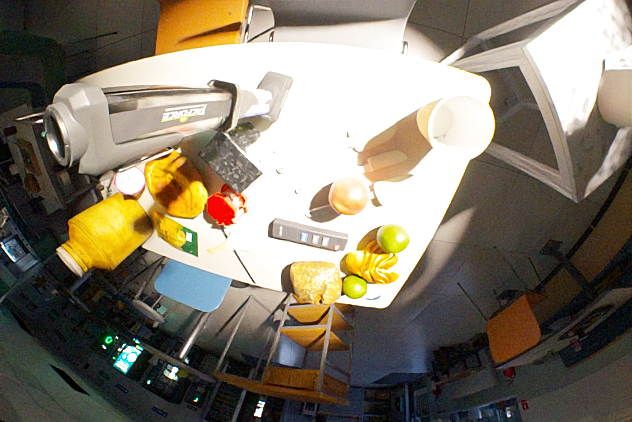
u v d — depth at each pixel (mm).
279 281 640
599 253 821
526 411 948
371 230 474
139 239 569
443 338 2130
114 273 3021
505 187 1034
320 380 971
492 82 760
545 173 398
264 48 303
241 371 3892
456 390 2086
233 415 2968
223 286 870
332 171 414
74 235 377
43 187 727
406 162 378
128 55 918
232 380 1144
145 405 2814
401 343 2291
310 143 390
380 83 311
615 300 489
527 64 220
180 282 845
